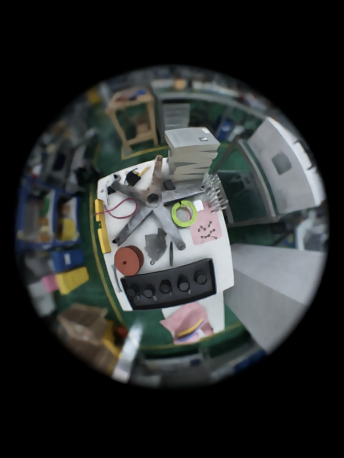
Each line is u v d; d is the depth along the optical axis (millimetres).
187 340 302
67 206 949
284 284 168
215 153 228
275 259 328
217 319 411
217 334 962
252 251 569
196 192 328
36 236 543
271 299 186
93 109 1549
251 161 280
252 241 1115
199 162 278
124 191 335
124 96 424
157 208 334
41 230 493
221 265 367
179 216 383
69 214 1002
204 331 362
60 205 879
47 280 500
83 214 1125
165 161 407
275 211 270
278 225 1145
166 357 890
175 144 194
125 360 834
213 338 952
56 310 891
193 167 304
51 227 585
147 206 333
